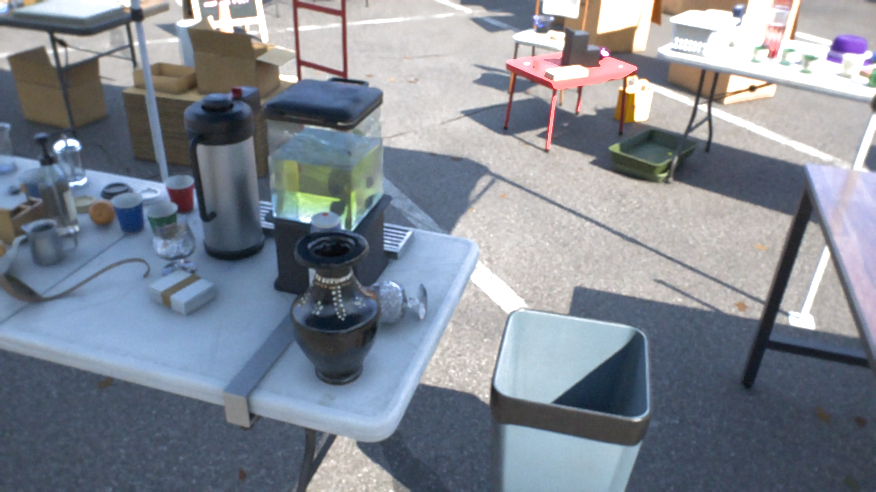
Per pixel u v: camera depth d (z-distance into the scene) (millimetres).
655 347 2779
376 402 1398
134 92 3917
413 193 3871
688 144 4340
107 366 1488
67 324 1577
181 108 3875
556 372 1954
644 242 3494
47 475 2140
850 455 2324
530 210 3746
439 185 3969
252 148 1750
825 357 2453
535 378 1979
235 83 3856
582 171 4201
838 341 2854
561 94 5156
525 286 3119
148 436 2289
